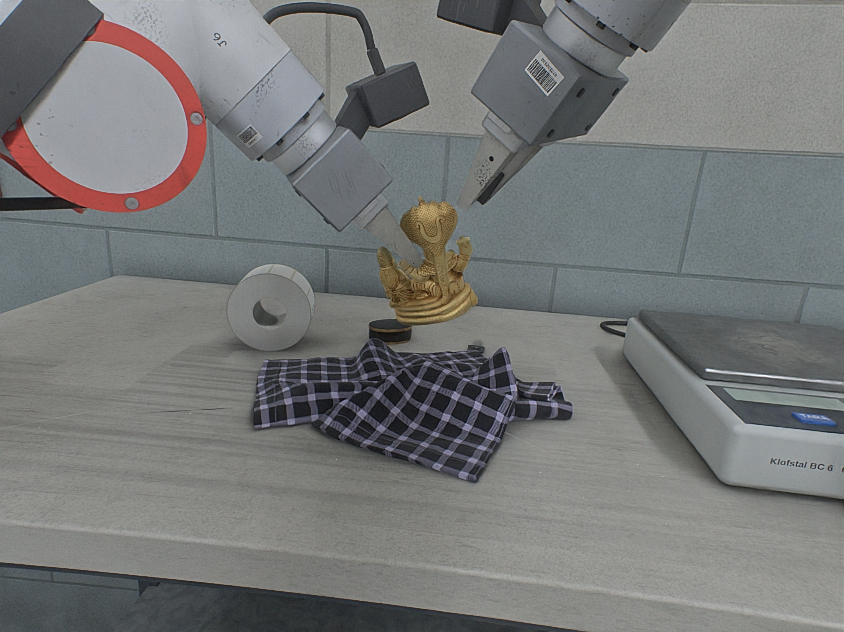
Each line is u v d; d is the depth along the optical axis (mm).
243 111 368
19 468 415
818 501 442
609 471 460
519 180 874
